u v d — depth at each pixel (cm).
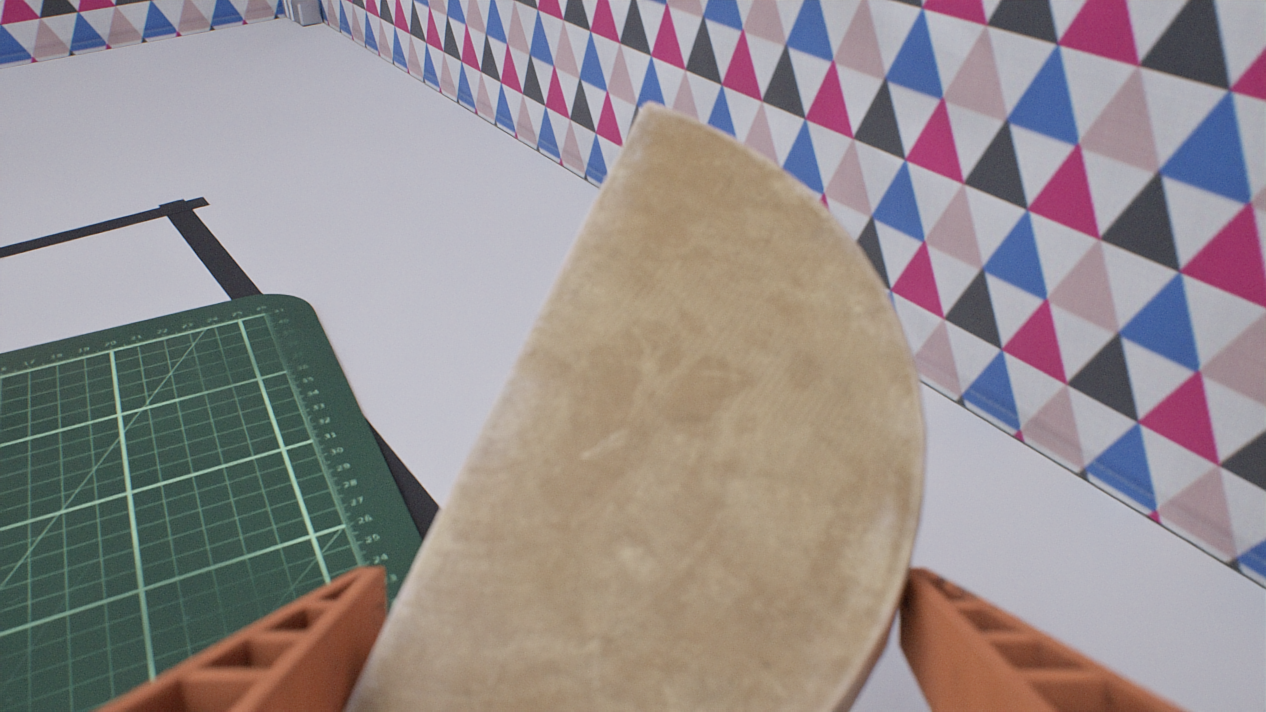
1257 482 29.6
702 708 14.5
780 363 17.0
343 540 32.9
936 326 38.2
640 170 19.0
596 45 51.4
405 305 45.8
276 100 69.1
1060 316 33.5
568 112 55.9
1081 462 34.7
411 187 56.5
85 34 79.1
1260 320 28.0
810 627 15.0
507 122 62.5
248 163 60.1
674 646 14.9
